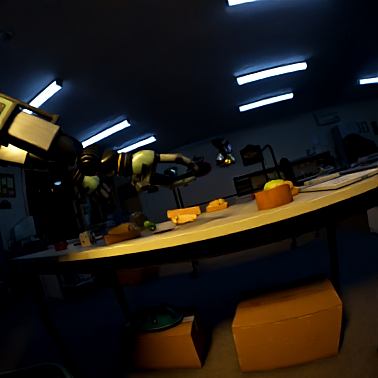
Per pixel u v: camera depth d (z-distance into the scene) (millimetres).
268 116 5460
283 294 803
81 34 1513
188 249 549
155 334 836
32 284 729
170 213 794
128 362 883
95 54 1887
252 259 2343
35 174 4972
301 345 575
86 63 1977
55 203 8035
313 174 3514
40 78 1862
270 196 510
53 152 412
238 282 1797
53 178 5909
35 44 1343
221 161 6214
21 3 794
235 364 733
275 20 1801
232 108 4467
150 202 6838
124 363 873
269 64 2843
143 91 3000
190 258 547
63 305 1922
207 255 535
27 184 5536
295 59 2712
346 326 648
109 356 948
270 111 5084
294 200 523
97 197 699
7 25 918
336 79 3467
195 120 4725
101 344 1098
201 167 6412
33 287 728
